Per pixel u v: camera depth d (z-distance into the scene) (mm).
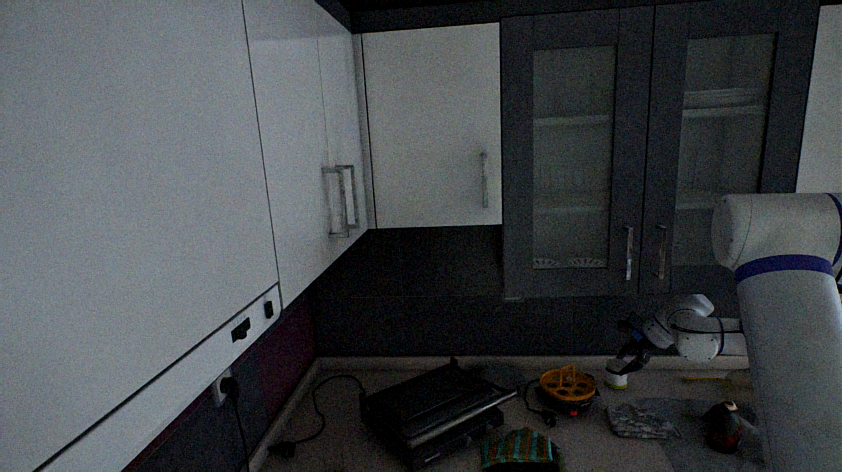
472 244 1566
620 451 1198
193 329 452
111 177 354
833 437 590
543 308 1596
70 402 312
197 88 472
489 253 1568
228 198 526
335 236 897
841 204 719
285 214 688
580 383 1446
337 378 1647
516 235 1219
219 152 510
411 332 1666
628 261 1168
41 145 297
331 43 955
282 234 675
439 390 1319
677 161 1137
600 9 1081
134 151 380
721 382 1489
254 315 584
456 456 1213
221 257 507
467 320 1634
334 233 902
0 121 271
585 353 1621
